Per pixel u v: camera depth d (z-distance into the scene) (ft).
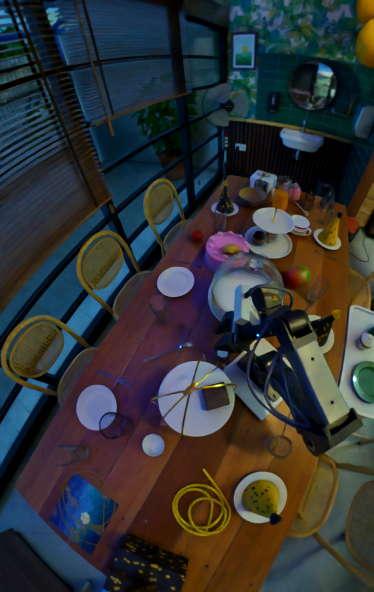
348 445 3.295
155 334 2.625
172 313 2.773
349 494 2.707
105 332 5.412
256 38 4.206
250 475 1.607
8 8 0.872
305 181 7.936
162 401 1.622
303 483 1.516
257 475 1.602
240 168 8.969
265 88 5.569
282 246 3.252
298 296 2.741
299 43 3.866
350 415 0.964
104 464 1.784
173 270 3.115
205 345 2.491
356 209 5.110
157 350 2.505
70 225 3.155
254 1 3.281
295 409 1.248
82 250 3.142
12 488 3.085
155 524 1.418
